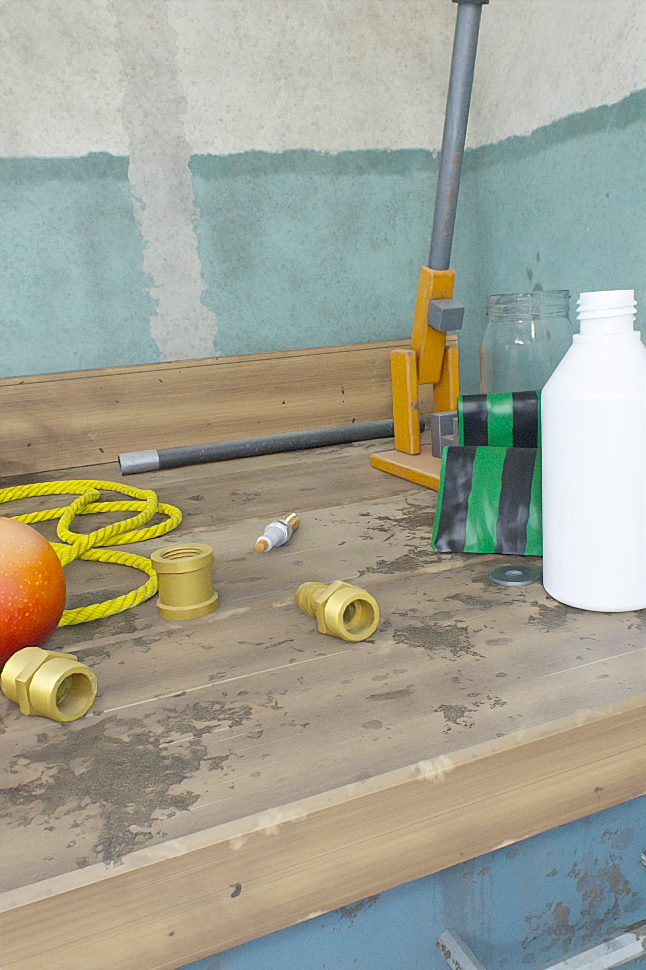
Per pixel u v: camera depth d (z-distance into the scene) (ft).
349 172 2.744
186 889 0.710
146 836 0.714
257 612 1.213
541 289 2.689
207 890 0.718
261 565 1.429
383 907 0.964
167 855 0.699
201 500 1.945
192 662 1.058
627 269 2.318
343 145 2.718
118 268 2.515
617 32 2.217
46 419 2.423
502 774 0.827
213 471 2.278
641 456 1.048
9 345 2.436
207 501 1.930
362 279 2.835
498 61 2.716
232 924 0.735
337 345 2.760
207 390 2.596
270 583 1.334
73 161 2.409
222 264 2.637
